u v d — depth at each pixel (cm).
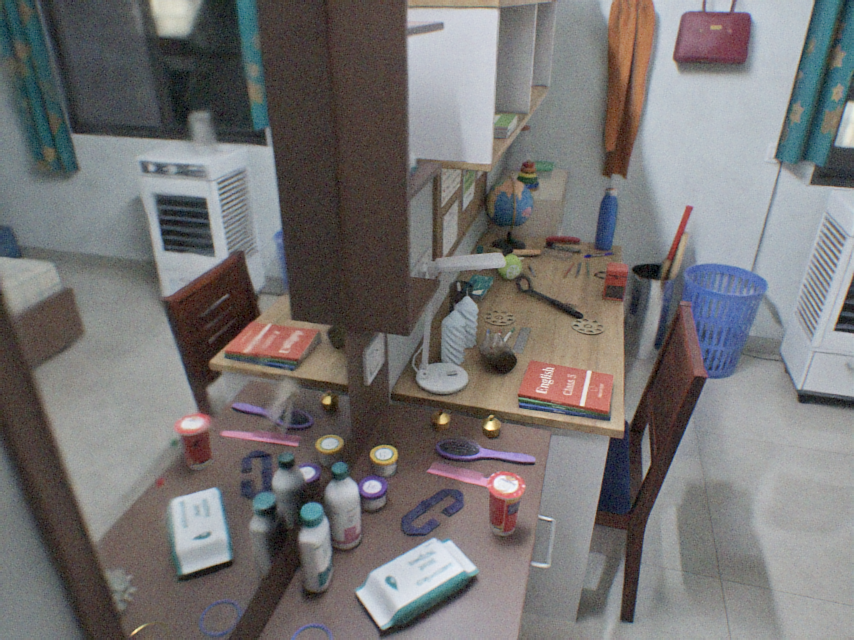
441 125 127.2
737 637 180.7
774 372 308.4
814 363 270.8
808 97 257.2
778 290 308.4
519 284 214.2
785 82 267.2
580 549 170.9
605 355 179.1
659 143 292.6
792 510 225.6
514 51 174.9
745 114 277.1
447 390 160.7
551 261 241.5
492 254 153.0
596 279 226.5
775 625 184.1
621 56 270.1
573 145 303.7
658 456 155.4
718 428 268.6
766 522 220.5
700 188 296.7
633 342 317.0
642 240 315.7
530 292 216.5
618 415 153.6
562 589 180.0
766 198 290.6
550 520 133.4
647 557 206.9
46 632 58.4
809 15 254.0
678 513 224.5
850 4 244.8
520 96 180.0
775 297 310.4
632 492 174.3
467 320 178.3
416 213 165.3
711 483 238.3
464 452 137.3
